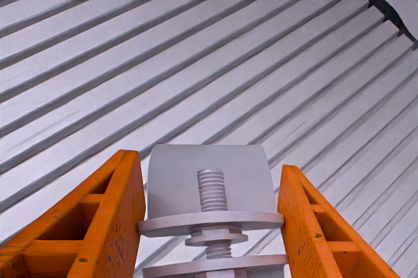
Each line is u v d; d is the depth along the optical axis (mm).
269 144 474
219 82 476
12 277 50
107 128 416
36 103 400
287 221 94
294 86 525
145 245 395
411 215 513
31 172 380
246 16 518
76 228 64
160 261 395
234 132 464
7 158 377
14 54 407
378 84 560
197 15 493
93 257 54
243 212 82
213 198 86
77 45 431
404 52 597
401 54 593
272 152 472
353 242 75
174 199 96
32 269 53
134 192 80
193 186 99
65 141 398
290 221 90
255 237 435
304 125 499
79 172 394
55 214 60
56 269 55
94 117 422
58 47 424
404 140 561
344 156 505
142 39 459
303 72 523
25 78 403
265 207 103
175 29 477
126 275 71
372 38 582
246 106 479
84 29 447
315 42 559
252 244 432
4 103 390
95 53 442
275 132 482
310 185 93
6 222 361
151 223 79
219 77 491
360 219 499
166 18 485
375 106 557
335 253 72
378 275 70
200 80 469
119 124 422
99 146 413
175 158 105
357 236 77
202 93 464
